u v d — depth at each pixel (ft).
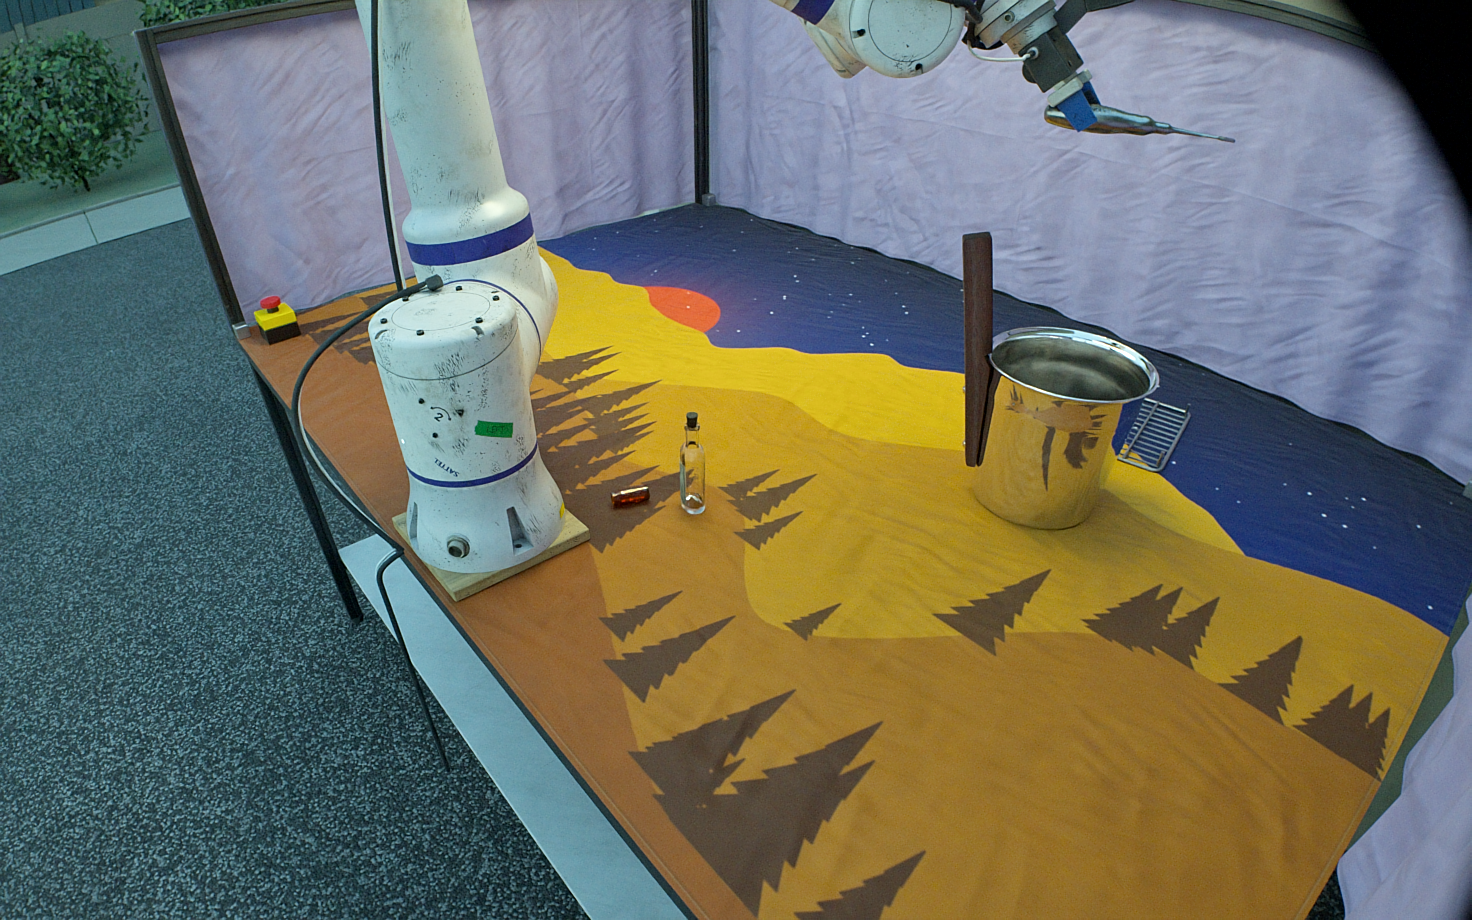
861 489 3.429
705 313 5.026
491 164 2.855
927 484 3.434
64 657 6.839
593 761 2.391
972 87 4.619
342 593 6.756
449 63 2.573
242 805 5.561
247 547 7.992
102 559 7.976
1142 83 3.816
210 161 4.692
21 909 4.898
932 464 3.554
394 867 5.147
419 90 2.593
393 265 2.881
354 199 5.379
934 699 2.508
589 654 2.740
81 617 7.264
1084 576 2.920
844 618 2.815
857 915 1.976
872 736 2.410
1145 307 4.331
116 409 10.757
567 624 2.863
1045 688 2.514
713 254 5.905
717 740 2.429
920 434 3.759
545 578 3.071
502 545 2.982
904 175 5.316
